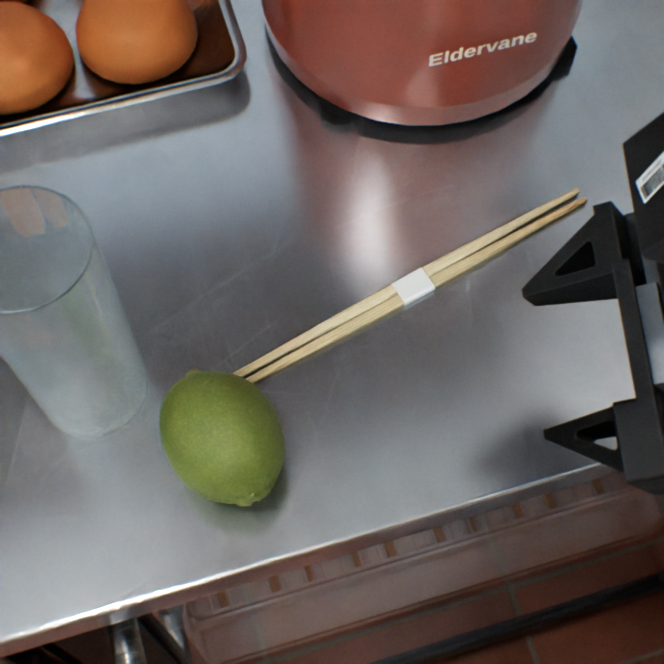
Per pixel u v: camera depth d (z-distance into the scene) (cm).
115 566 55.0
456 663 140.1
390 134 66.2
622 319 42.3
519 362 59.8
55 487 56.7
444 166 65.2
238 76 68.0
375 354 60.0
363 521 56.0
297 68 65.4
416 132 66.2
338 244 62.9
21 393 59.0
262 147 65.7
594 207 46.6
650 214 32.8
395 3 56.7
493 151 65.7
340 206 64.0
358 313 60.5
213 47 68.2
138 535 55.7
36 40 65.0
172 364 59.7
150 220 63.6
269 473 52.9
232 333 60.5
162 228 63.3
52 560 55.1
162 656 78.0
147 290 61.6
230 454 51.6
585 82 67.8
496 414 58.5
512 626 125.5
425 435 58.0
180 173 64.9
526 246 62.9
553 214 63.2
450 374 59.5
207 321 60.8
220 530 55.8
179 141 65.9
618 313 61.1
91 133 66.2
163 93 65.0
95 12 65.8
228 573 54.9
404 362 59.8
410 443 57.8
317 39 61.6
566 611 126.6
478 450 57.6
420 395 58.9
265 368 59.1
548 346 60.2
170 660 80.2
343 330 60.0
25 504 56.3
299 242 63.0
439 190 64.5
